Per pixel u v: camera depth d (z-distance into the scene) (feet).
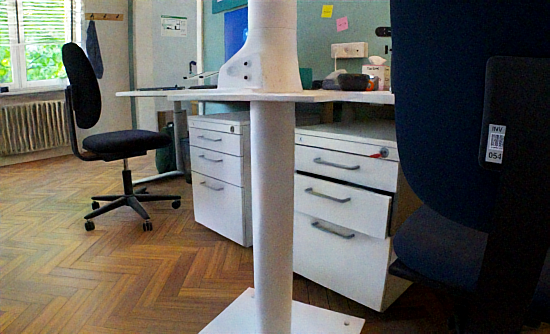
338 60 6.366
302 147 3.838
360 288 3.586
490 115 1.171
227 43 7.053
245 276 4.432
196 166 5.591
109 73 13.195
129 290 3.994
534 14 1.009
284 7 2.241
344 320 3.454
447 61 1.355
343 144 3.429
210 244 5.339
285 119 2.466
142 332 3.252
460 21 1.229
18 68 11.101
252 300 3.838
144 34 12.913
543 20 0.997
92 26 11.990
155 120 14.112
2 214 6.190
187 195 7.711
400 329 3.306
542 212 1.061
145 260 4.766
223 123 4.835
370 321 3.474
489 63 1.137
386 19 5.471
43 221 5.968
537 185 1.059
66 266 4.423
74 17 12.217
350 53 5.995
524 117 1.047
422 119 1.560
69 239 5.287
